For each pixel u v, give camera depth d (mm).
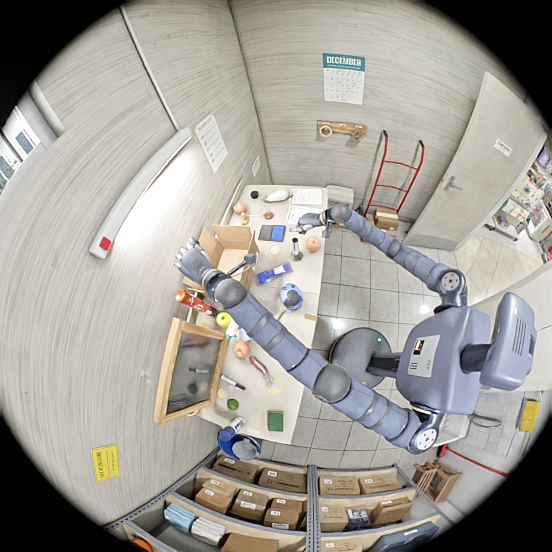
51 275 225
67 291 276
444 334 352
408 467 839
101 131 260
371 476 853
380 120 1024
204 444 982
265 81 932
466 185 886
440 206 1204
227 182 1063
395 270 1766
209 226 967
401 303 1617
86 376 302
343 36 464
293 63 759
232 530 292
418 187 1478
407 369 443
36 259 176
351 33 422
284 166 1755
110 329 425
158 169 491
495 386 115
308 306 868
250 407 706
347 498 574
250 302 385
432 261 501
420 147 1081
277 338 367
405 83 638
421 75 508
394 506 370
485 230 1722
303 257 975
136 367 523
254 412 694
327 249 1982
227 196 1100
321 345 1597
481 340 264
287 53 683
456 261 1657
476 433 515
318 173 1748
